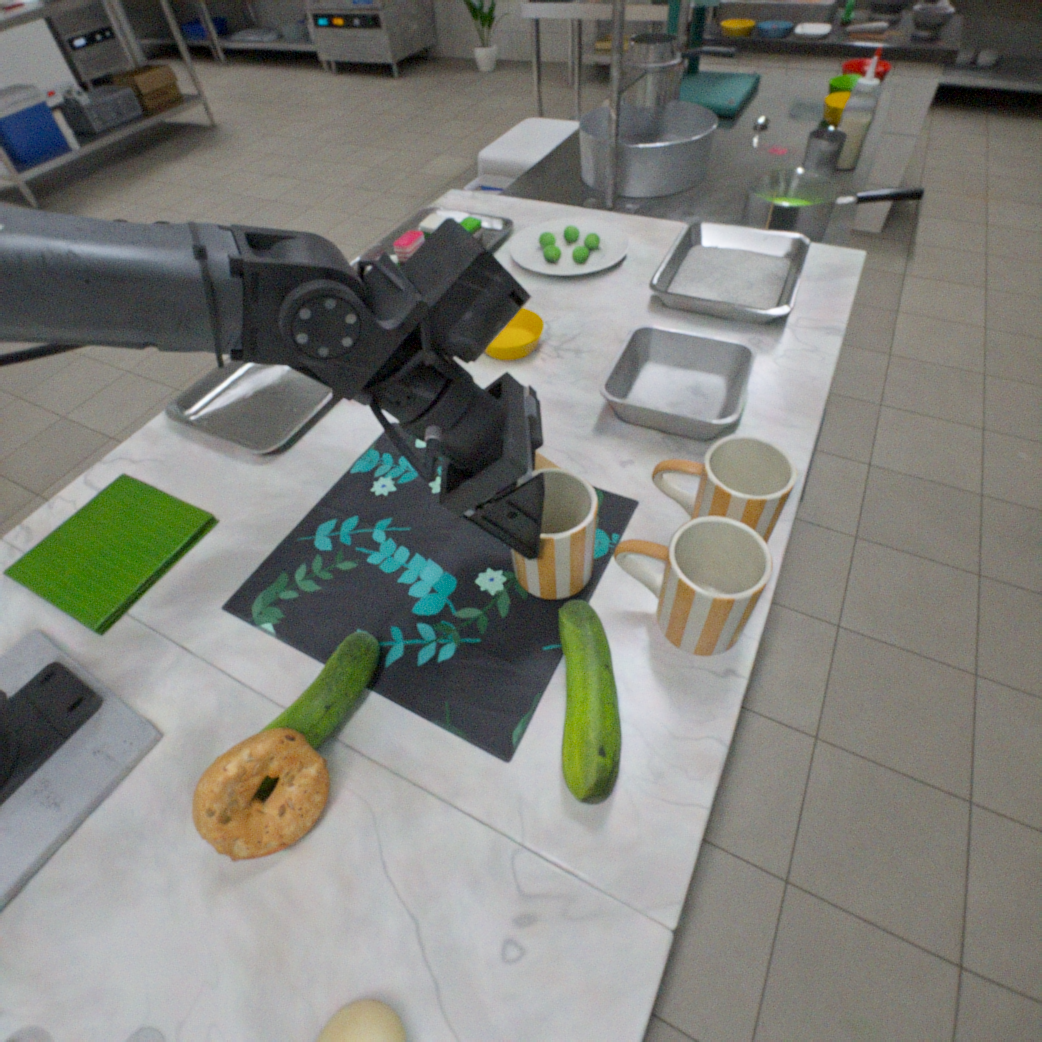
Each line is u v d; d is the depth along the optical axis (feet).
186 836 1.456
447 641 1.758
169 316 0.924
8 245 0.787
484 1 15.700
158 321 0.923
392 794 1.490
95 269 0.842
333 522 2.095
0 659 1.780
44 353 1.070
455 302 1.142
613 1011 1.182
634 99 3.938
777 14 7.799
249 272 0.932
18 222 0.825
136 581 1.939
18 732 1.588
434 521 2.065
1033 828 3.633
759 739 4.126
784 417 2.281
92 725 1.621
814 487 5.578
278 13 18.659
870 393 6.377
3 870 1.393
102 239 0.862
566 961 1.242
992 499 5.328
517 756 1.529
